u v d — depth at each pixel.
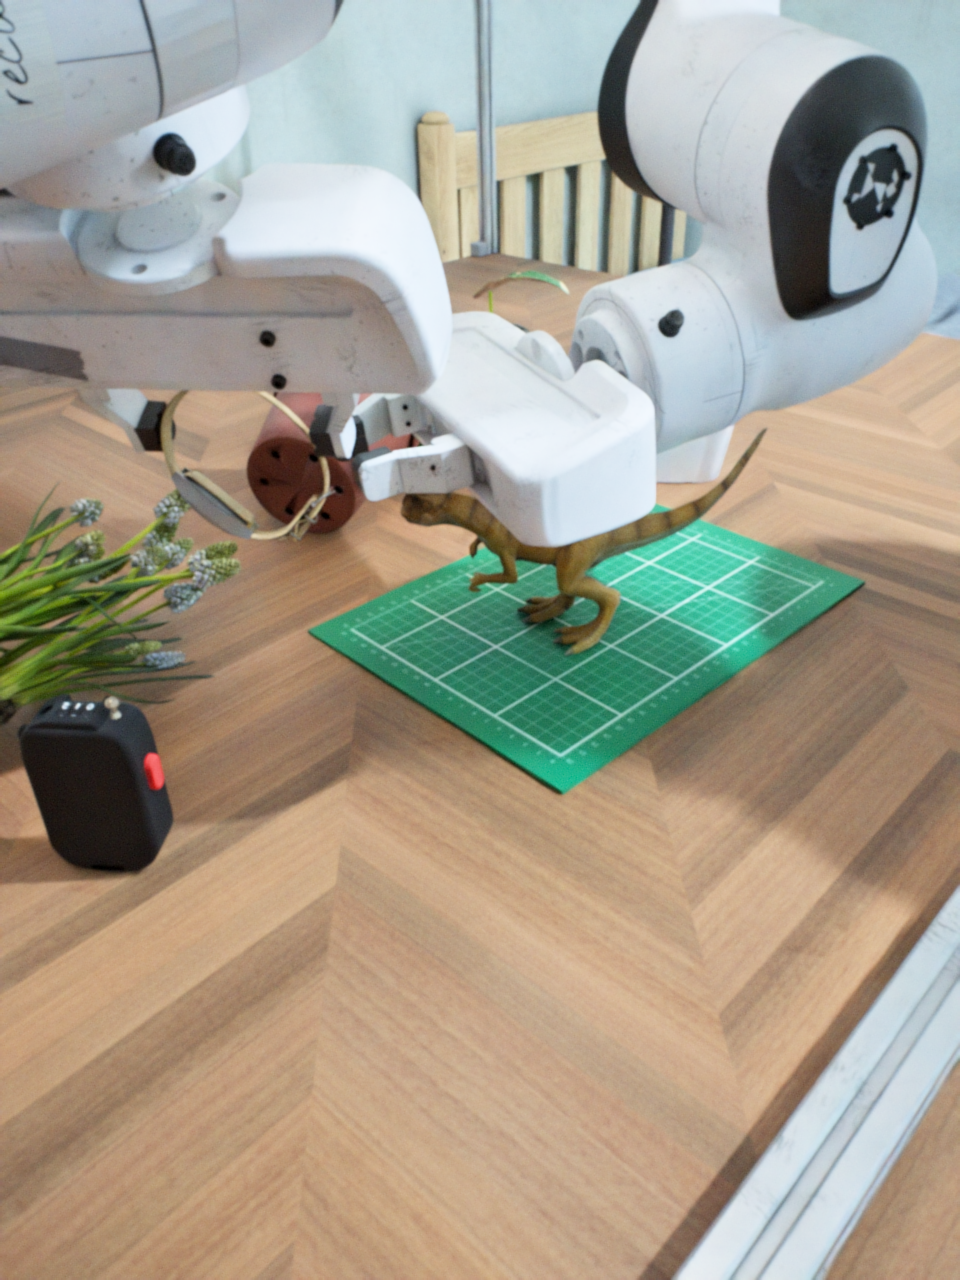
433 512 0.615
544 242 2.478
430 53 2.103
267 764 0.553
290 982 0.433
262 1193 0.358
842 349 0.523
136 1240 0.346
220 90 0.243
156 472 0.884
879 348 0.537
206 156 0.330
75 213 0.384
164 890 0.478
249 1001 0.426
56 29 0.199
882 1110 0.347
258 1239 0.345
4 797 0.535
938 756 0.547
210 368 0.412
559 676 0.611
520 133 2.286
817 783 0.531
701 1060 0.398
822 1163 0.337
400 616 0.672
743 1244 0.311
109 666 0.547
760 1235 0.318
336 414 0.436
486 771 0.545
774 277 0.482
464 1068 0.397
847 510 0.795
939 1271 0.332
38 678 0.544
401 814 0.518
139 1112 0.385
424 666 0.623
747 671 0.617
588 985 0.429
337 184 0.370
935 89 2.314
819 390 0.541
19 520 0.811
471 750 0.560
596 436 0.427
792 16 2.459
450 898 0.471
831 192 0.445
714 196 0.485
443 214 2.190
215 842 0.504
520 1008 0.420
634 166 0.539
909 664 0.619
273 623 0.674
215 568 0.558
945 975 0.398
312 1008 0.422
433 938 0.451
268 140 1.911
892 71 0.442
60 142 0.224
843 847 0.492
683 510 0.617
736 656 0.625
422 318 0.377
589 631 0.637
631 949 0.444
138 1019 0.419
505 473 0.428
